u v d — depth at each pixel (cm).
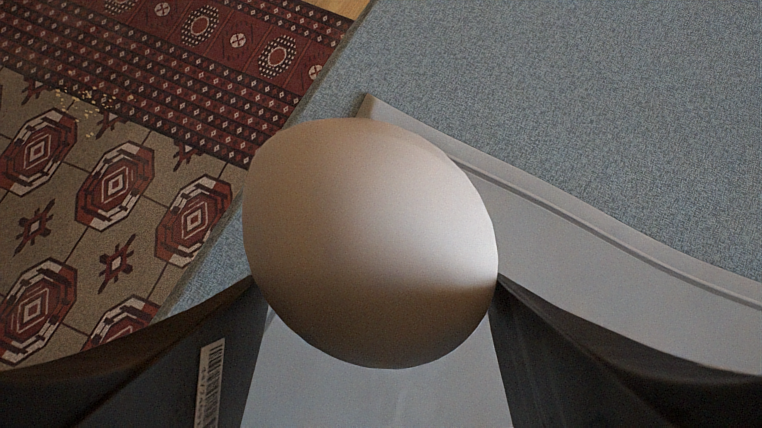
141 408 7.5
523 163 26.5
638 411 6.8
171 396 8.5
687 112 28.1
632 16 29.9
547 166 26.6
